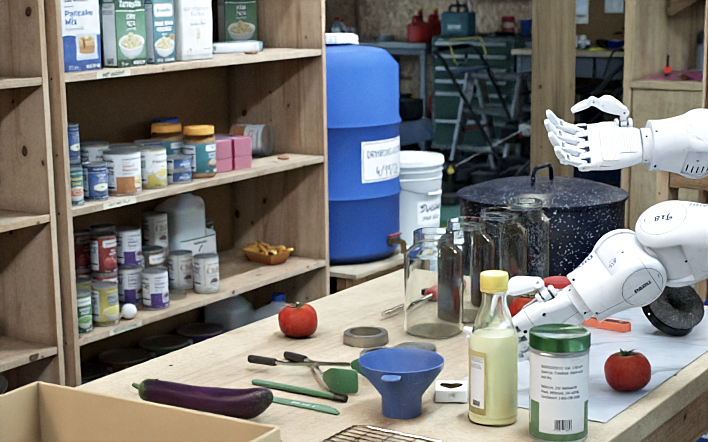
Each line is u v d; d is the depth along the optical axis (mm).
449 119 10120
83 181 3680
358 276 4624
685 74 6932
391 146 4771
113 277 3887
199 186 3980
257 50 4346
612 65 9233
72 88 4056
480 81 9240
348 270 4679
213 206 4665
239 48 4315
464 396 1895
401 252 4794
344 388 1942
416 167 5158
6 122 3523
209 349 2189
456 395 1896
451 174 7479
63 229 3557
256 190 4684
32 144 3483
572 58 5721
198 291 4118
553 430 1727
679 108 6538
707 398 2121
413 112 8385
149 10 3808
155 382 1883
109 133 4206
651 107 6615
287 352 2123
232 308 4566
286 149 4582
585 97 7724
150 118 4356
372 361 1886
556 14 5613
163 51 3855
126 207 4301
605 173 7464
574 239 2704
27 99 3466
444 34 10087
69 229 3552
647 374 1915
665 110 6579
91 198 3674
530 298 2276
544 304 1878
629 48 6616
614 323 2250
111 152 3784
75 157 3721
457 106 10078
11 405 1351
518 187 2799
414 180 5163
